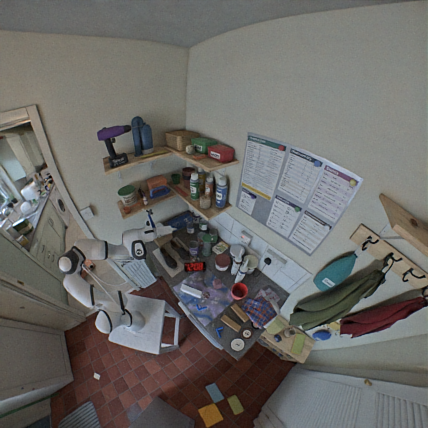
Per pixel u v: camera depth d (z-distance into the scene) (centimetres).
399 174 24.2
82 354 62.4
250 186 77.8
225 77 56.8
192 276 93.9
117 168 61.0
